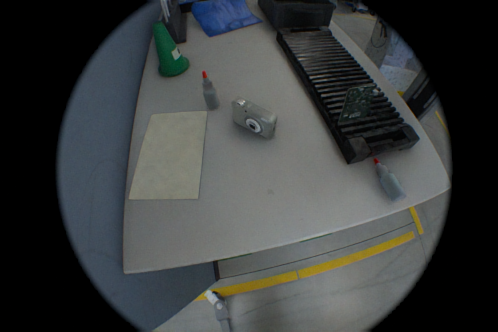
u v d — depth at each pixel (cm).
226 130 37.0
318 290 94.5
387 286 92.8
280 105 39.8
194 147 35.1
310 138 35.9
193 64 47.0
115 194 31.2
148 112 39.6
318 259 101.9
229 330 78.7
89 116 26.8
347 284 95.1
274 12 50.0
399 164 33.2
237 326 87.1
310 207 29.9
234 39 52.4
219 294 90.2
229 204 30.3
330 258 101.9
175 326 86.1
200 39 53.1
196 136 36.2
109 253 25.9
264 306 91.6
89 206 24.1
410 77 122.3
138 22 48.4
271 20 54.5
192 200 30.6
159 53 40.4
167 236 28.0
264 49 49.6
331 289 94.4
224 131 36.8
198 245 27.5
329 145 35.1
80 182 23.1
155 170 33.0
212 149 35.0
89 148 26.2
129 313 25.1
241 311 90.6
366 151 30.6
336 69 41.4
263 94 41.3
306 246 105.2
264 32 54.3
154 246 27.3
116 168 32.9
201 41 52.5
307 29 50.0
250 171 32.9
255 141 35.7
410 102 66.7
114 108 34.8
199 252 27.0
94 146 27.5
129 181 32.2
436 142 137.6
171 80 44.3
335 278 96.9
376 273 96.8
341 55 44.4
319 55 43.9
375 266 98.6
